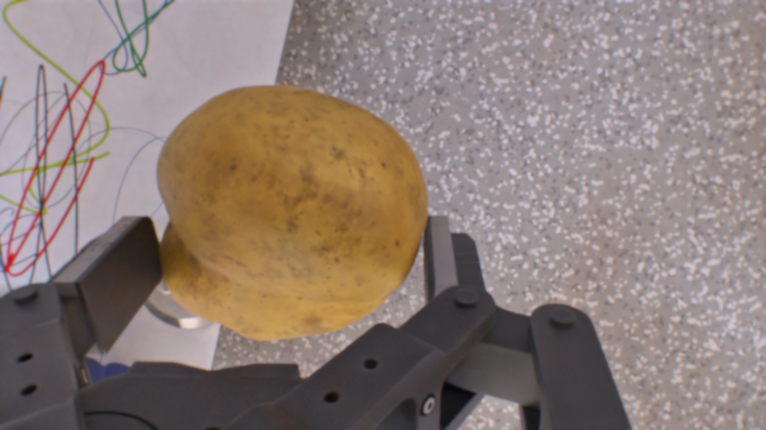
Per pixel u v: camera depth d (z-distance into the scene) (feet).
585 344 0.310
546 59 0.900
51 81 0.985
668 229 0.904
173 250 0.480
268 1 0.934
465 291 0.352
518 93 0.909
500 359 0.339
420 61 0.920
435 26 0.912
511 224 0.929
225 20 0.944
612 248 0.916
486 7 0.902
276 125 0.376
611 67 0.891
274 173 0.368
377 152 0.394
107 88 0.976
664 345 0.921
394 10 0.917
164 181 0.410
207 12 0.946
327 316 0.471
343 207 0.374
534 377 0.335
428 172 0.935
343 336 0.974
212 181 0.374
